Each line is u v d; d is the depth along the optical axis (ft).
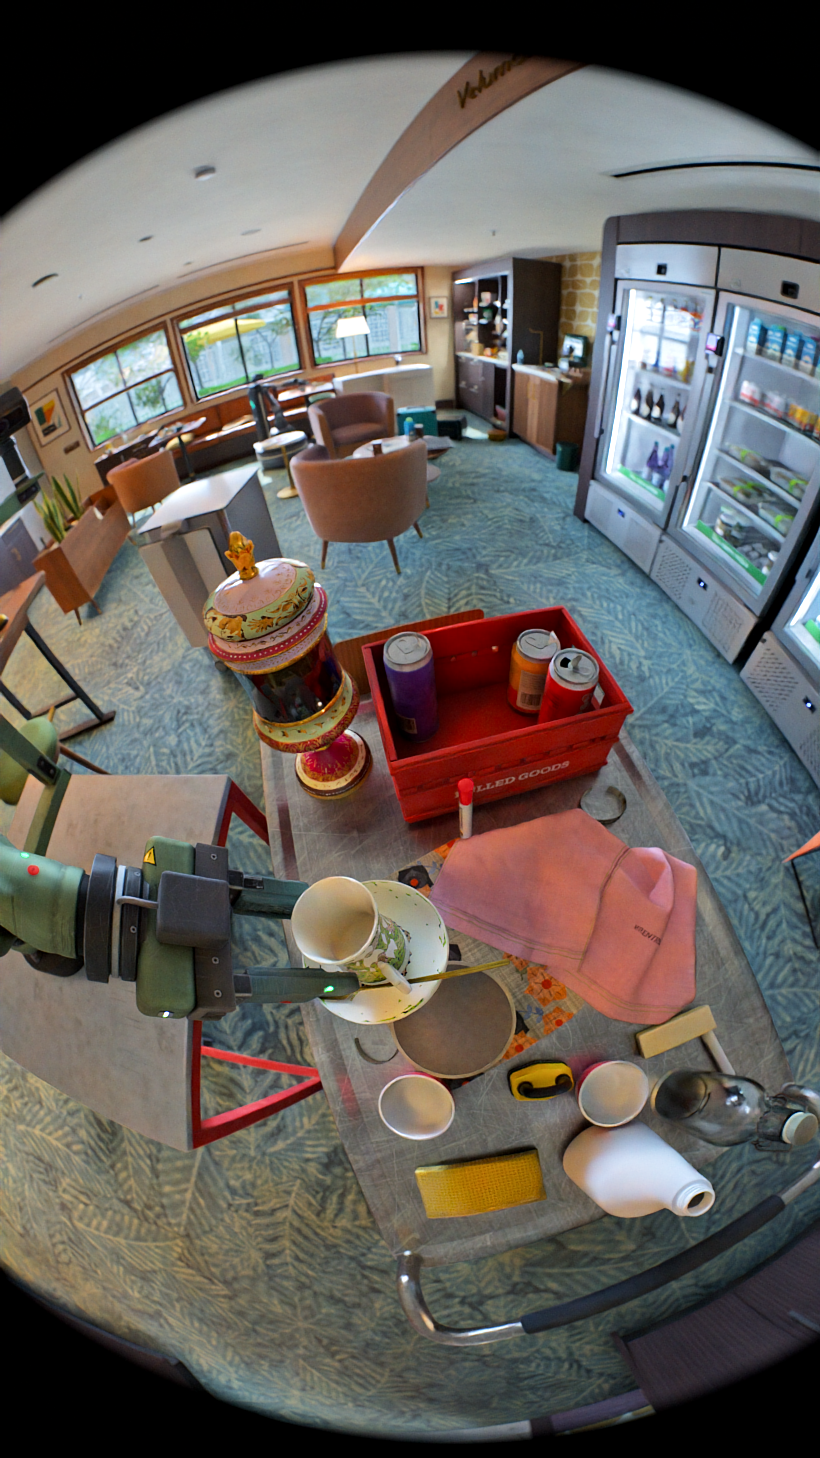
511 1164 0.957
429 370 12.135
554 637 1.691
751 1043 1.151
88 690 6.538
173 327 8.629
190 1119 1.047
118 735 5.864
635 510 7.160
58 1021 1.144
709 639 6.457
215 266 6.683
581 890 1.458
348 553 8.337
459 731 1.965
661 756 5.415
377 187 3.043
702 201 1.527
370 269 9.485
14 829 1.698
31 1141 1.947
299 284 9.220
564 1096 1.142
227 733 5.801
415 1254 0.742
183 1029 1.244
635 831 1.708
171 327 8.584
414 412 10.138
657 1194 0.574
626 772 1.868
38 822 1.430
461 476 10.639
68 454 10.587
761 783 5.112
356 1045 1.237
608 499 7.713
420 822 1.765
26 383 6.605
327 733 1.452
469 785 1.336
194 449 12.447
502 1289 1.807
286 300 9.726
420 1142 1.058
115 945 0.472
